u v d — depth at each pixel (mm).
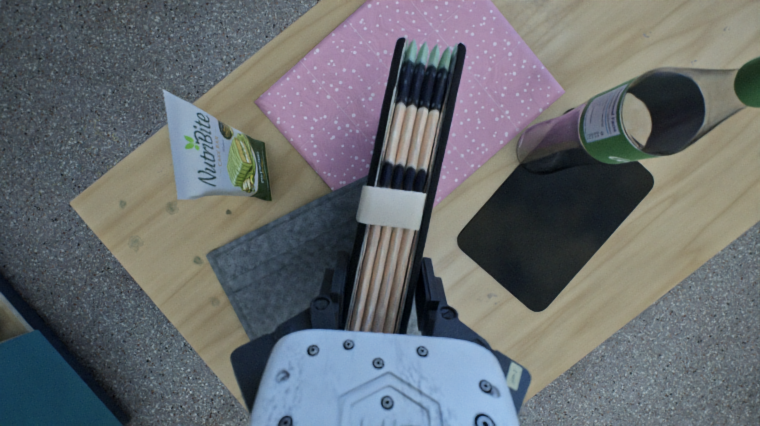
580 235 412
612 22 403
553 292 415
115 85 1279
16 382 1076
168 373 1340
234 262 402
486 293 416
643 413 1399
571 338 422
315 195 405
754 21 407
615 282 420
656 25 405
